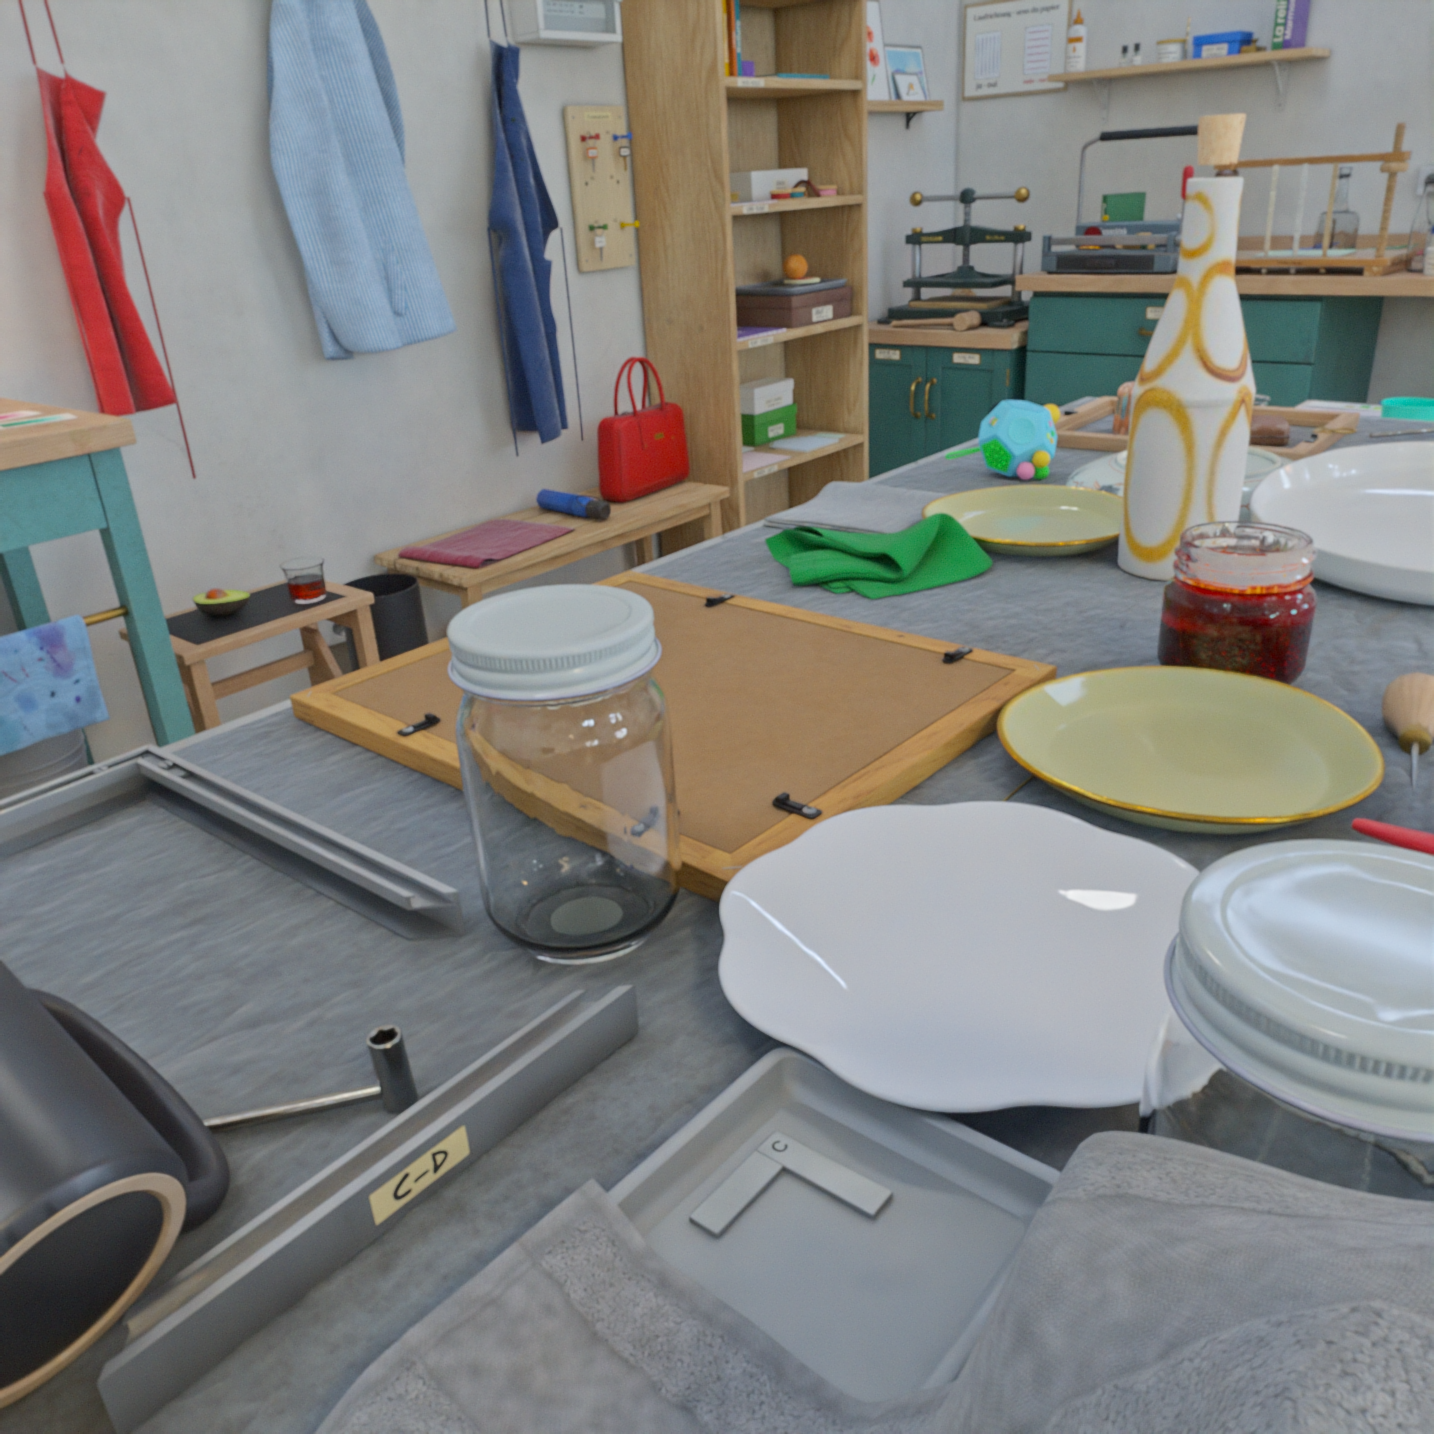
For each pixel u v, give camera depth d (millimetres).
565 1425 276
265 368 2443
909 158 3974
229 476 2438
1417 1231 163
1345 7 3315
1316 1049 207
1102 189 3902
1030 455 1080
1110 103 3794
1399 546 826
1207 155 731
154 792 605
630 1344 296
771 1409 280
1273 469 964
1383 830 463
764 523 1002
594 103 2926
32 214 2060
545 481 3087
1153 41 3653
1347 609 752
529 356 2725
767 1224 332
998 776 575
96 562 2277
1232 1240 171
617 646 403
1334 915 237
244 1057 416
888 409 3914
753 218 3421
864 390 3531
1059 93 3883
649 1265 316
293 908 502
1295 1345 137
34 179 2050
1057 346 3476
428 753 600
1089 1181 203
